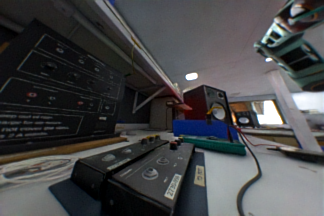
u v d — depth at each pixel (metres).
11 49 0.179
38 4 0.254
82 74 0.286
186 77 1.910
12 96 0.174
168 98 1.035
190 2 0.727
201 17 0.828
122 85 0.434
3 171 0.100
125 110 0.736
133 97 0.845
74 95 0.262
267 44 0.305
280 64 0.381
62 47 0.250
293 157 0.216
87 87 0.295
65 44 0.257
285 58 0.352
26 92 0.189
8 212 0.071
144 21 0.874
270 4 0.726
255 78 1.879
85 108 0.283
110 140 0.287
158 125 0.976
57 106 0.228
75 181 0.101
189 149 0.177
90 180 0.091
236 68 1.564
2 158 0.137
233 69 1.594
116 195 0.070
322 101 2.291
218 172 0.139
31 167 0.119
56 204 0.079
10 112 0.171
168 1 0.725
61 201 0.080
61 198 0.082
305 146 1.179
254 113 2.433
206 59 1.366
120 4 0.752
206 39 1.042
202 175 0.125
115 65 0.522
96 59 0.333
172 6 0.756
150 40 1.076
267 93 2.736
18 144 0.170
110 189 0.075
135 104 0.852
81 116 0.271
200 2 0.726
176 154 0.147
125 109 0.737
